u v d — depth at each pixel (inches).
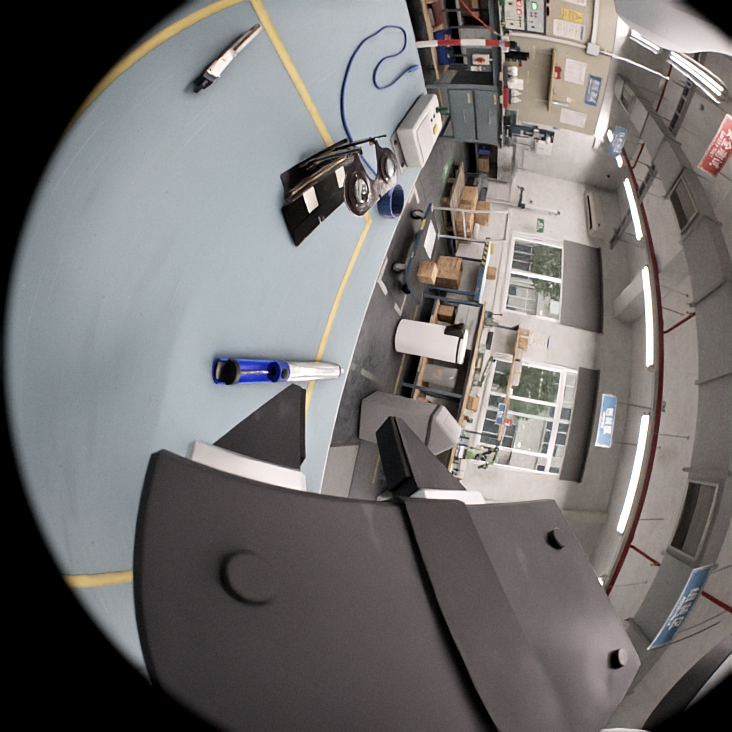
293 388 3.01
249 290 7.35
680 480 73.36
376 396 96.77
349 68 6.98
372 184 8.77
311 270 10.29
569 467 137.51
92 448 2.25
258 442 2.14
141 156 2.20
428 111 13.70
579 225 174.78
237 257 6.50
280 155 6.55
